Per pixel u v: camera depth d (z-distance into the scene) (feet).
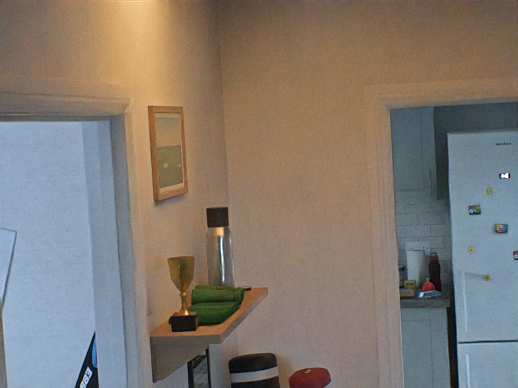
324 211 13.334
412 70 13.057
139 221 9.325
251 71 13.357
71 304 13.914
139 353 9.259
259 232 13.476
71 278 13.891
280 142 13.361
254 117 13.389
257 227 13.476
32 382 14.067
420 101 13.044
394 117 21.646
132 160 9.223
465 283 20.450
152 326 9.758
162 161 10.265
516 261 20.279
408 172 21.676
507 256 20.298
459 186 20.347
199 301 10.763
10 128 13.881
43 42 7.400
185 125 11.396
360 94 13.171
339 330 13.405
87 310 13.887
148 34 10.109
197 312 9.748
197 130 11.945
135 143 9.320
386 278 13.226
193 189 11.617
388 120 13.232
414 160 21.642
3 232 13.978
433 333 20.986
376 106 13.104
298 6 13.215
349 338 13.393
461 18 12.928
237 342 13.596
